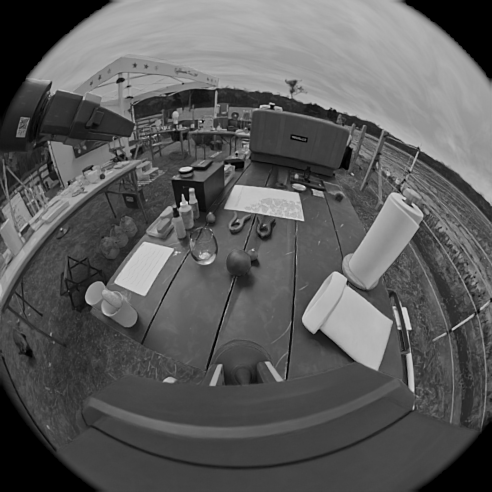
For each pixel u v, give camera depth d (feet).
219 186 2.471
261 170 3.612
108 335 2.718
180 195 2.073
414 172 33.444
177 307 1.276
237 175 3.263
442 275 4.940
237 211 2.318
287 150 3.478
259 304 1.394
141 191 6.087
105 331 2.756
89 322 2.746
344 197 3.171
